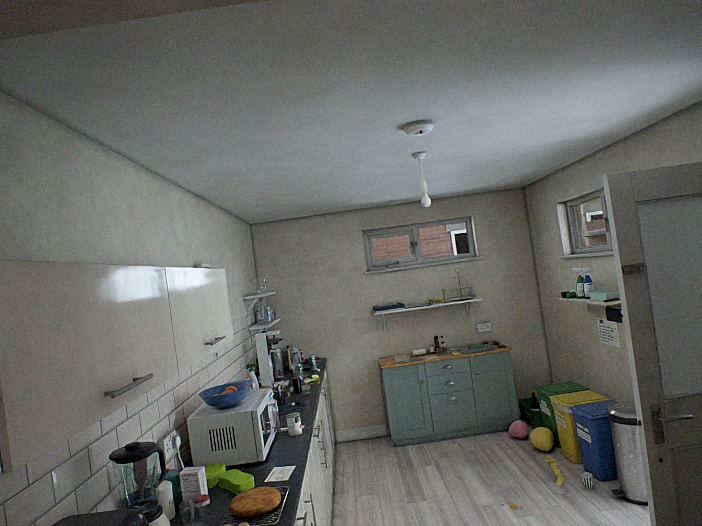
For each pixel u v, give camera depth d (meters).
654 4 1.377
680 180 1.956
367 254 5.171
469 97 2.001
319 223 5.086
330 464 3.932
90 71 1.329
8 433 0.766
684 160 2.713
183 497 1.910
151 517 1.498
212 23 1.180
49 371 0.897
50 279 0.940
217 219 3.731
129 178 2.188
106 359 1.115
